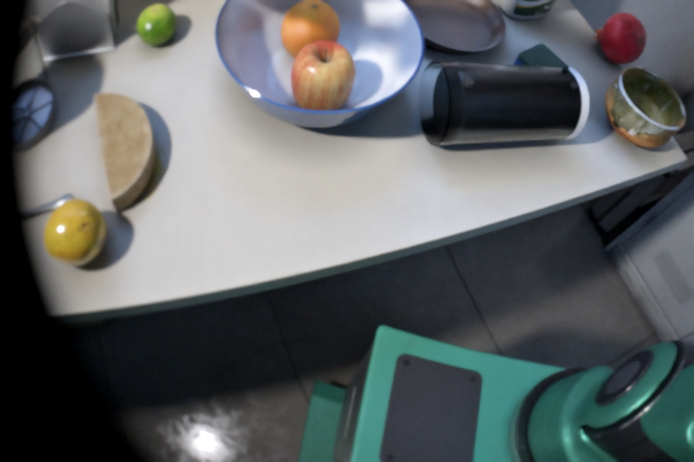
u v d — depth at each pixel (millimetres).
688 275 1433
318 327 1113
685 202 1421
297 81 460
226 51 425
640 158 708
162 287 301
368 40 583
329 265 405
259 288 369
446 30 694
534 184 585
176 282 312
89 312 240
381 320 1215
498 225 539
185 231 346
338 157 485
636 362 388
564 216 1765
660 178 1522
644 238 1570
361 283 1261
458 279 1413
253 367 944
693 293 1421
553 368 554
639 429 315
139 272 295
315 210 433
